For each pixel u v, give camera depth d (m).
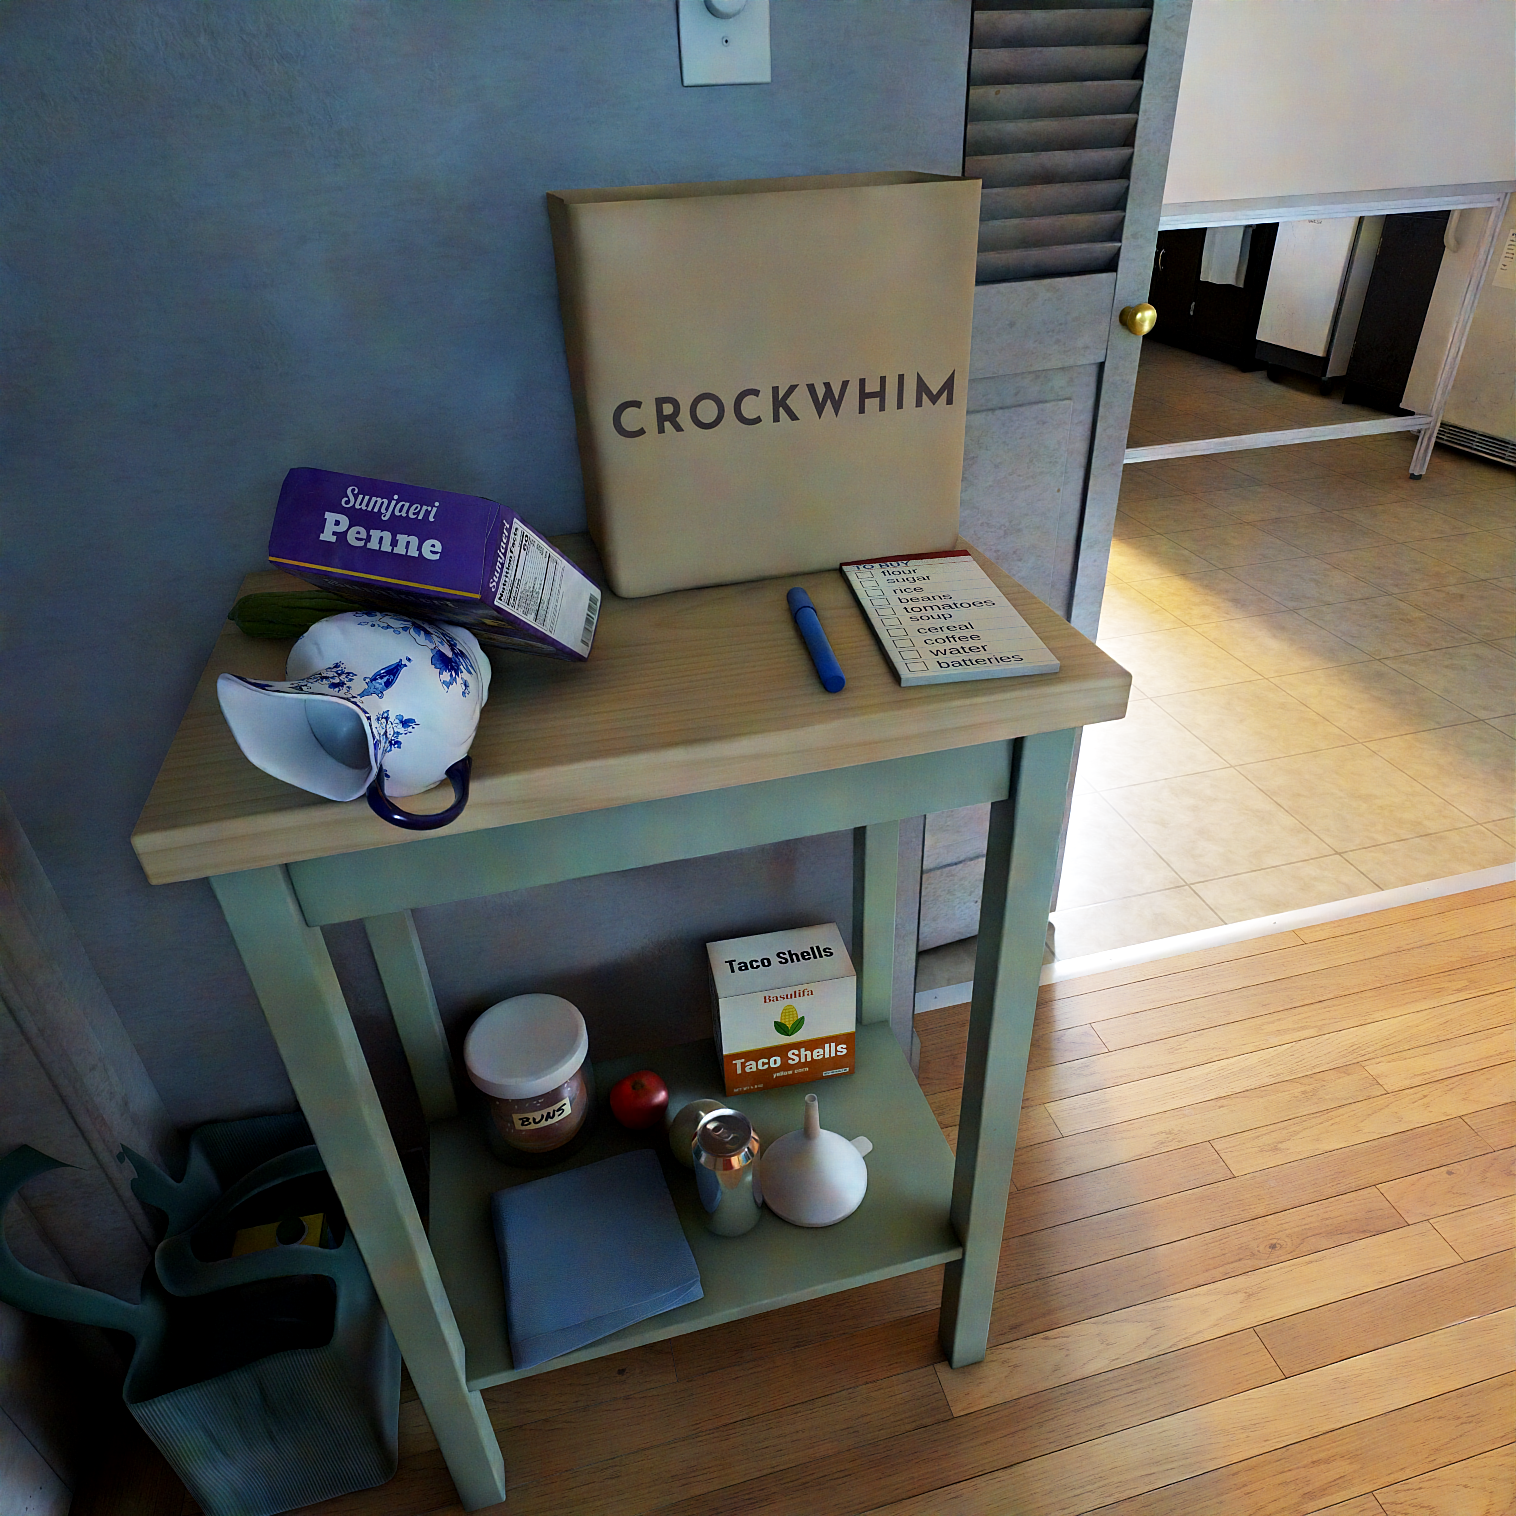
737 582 0.817
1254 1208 1.286
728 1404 1.114
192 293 0.778
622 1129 1.158
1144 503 3.492
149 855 0.562
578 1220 1.050
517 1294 0.985
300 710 0.543
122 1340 1.124
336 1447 1.006
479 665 0.606
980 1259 1.032
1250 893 1.787
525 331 0.848
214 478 0.847
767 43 0.783
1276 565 3.000
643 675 0.691
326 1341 1.018
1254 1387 1.109
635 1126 1.128
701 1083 1.208
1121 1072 1.471
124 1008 1.083
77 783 0.948
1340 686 2.386
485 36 0.743
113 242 0.751
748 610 0.774
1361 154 2.943
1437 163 3.010
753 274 0.700
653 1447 1.081
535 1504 1.041
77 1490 1.067
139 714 0.930
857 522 0.814
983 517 1.313
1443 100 2.921
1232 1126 1.388
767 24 0.777
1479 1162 1.328
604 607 0.789
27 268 0.746
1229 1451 1.058
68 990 0.962
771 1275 1.007
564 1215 1.054
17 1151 0.954
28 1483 0.984
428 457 0.880
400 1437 1.099
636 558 0.782
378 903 0.657
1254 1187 1.310
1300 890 1.789
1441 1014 1.541
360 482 0.529
